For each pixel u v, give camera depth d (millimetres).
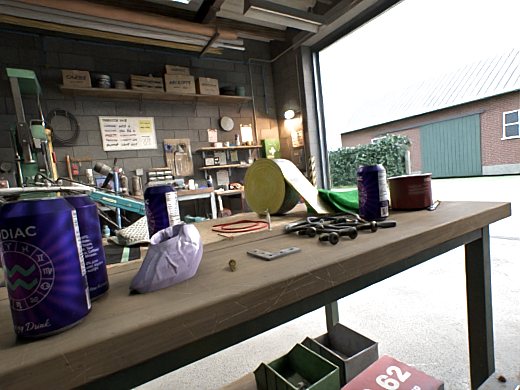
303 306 388
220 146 4641
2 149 3397
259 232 625
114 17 2990
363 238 474
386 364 810
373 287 2162
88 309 272
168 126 4394
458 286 2021
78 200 309
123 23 3120
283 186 789
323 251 423
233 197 4626
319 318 1791
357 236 492
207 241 573
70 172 3696
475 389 725
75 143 3773
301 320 1791
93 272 314
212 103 4755
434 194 7541
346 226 558
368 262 408
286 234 574
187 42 3677
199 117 4651
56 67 3652
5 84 3401
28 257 234
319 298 403
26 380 211
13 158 3450
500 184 8217
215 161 4607
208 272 381
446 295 1907
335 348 1068
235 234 616
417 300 1882
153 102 4271
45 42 3588
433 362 1290
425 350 1377
